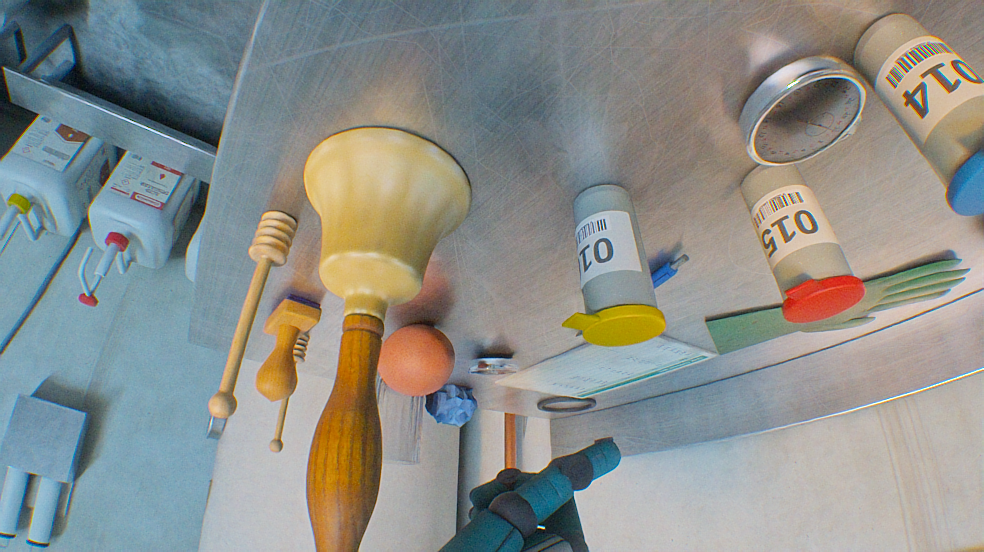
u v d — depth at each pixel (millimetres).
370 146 158
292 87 141
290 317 286
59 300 943
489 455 827
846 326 333
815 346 398
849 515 328
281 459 552
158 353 1101
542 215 209
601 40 126
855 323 328
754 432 438
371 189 159
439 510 644
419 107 151
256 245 192
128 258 1072
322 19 119
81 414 830
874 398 344
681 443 509
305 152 170
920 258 237
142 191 966
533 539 149
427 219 171
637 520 526
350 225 154
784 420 415
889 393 333
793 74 117
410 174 164
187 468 1025
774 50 122
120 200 916
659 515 504
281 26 119
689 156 170
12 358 796
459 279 268
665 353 387
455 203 186
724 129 156
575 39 126
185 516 962
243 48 962
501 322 329
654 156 171
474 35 126
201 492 1022
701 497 470
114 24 831
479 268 256
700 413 503
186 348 1166
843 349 388
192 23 876
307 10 115
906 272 247
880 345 356
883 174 169
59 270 969
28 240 922
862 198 186
